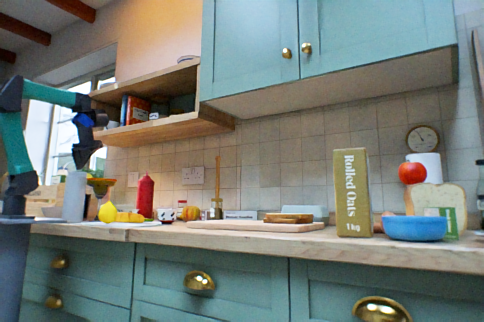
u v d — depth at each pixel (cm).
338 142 125.7
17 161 103.4
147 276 92.8
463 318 52.2
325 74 101.4
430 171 95.0
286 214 87.6
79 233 106.5
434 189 76.1
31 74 294.9
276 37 113.8
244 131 151.4
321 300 65.0
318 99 123.9
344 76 102.3
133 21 219.5
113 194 197.6
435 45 84.3
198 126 146.2
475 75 104.4
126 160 196.3
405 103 114.7
